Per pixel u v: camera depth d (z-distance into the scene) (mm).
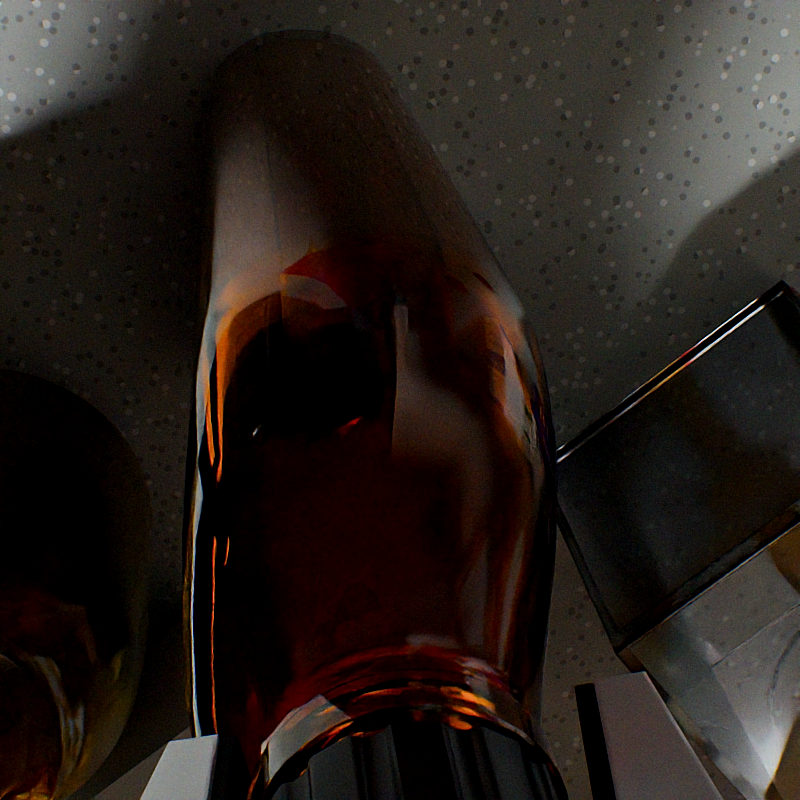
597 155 312
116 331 315
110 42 290
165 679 314
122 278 310
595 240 320
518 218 316
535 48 301
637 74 306
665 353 333
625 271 324
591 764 131
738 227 323
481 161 309
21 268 307
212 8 290
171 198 305
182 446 329
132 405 323
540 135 308
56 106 294
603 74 305
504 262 319
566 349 330
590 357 332
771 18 304
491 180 311
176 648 322
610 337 330
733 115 312
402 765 122
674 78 307
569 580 356
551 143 310
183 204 305
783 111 313
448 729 128
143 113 297
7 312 311
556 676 367
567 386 334
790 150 317
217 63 294
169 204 305
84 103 294
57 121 295
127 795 303
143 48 291
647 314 329
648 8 300
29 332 313
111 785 303
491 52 300
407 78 300
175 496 334
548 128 308
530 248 319
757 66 308
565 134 309
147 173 302
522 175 312
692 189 318
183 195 305
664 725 132
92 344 316
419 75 300
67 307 312
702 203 319
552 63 302
